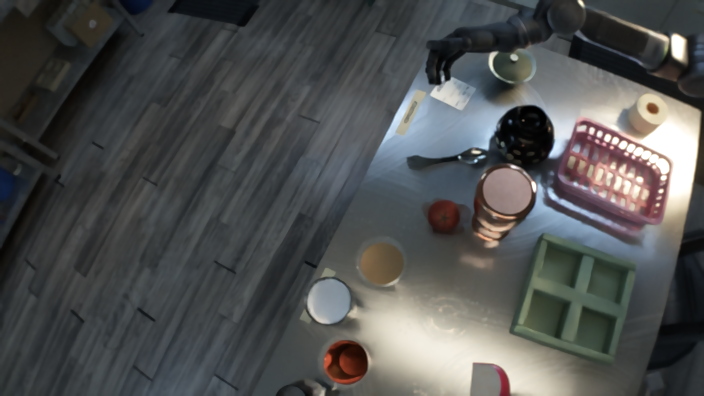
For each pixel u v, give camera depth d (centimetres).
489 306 77.6
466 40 62.2
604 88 89.5
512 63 87.8
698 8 148.0
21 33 204.7
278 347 81.2
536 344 73.6
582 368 70.4
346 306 69.8
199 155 204.0
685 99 172.8
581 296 71.3
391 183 89.6
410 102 95.8
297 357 79.9
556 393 69.7
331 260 85.8
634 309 72.2
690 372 133.6
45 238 204.0
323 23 221.8
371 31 214.3
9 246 207.2
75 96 238.7
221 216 190.0
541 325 74.3
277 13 230.6
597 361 67.7
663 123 84.1
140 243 192.2
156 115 218.7
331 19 221.9
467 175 87.6
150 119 218.5
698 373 132.7
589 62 187.8
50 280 194.0
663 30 169.9
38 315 188.0
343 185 185.7
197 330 172.7
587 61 188.1
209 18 238.8
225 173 197.7
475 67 96.6
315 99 204.2
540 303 75.7
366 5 221.9
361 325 80.3
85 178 212.9
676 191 78.4
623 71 183.1
